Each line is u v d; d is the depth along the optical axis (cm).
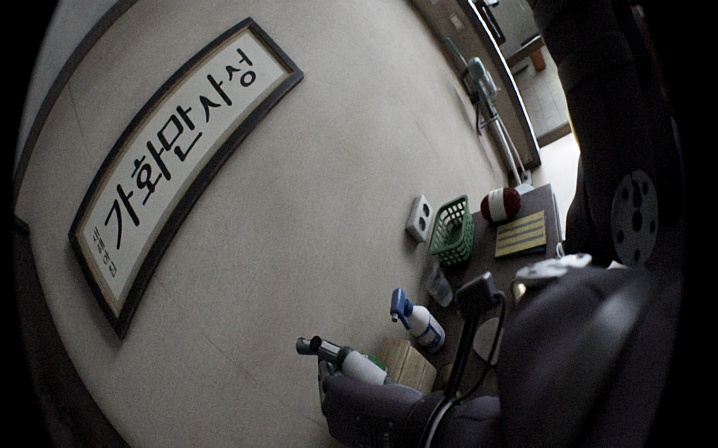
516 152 138.1
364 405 16.1
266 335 44.2
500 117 139.7
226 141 43.7
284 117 55.1
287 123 55.3
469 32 114.5
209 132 42.3
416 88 94.0
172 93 37.2
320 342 23.0
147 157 32.9
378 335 59.8
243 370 40.0
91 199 22.3
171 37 37.9
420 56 105.3
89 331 18.9
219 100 44.3
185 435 29.0
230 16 49.3
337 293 55.3
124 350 24.9
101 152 25.3
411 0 121.8
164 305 32.9
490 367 40.9
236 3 50.9
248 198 47.0
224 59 45.9
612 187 5.1
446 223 86.7
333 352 21.7
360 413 15.9
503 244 54.4
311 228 54.4
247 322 42.5
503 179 150.6
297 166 55.0
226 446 33.6
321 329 51.4
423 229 72.6
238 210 45.4
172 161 36.6
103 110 25.1
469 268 63.8
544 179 126.2
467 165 109.4
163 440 25.3
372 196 66.7
